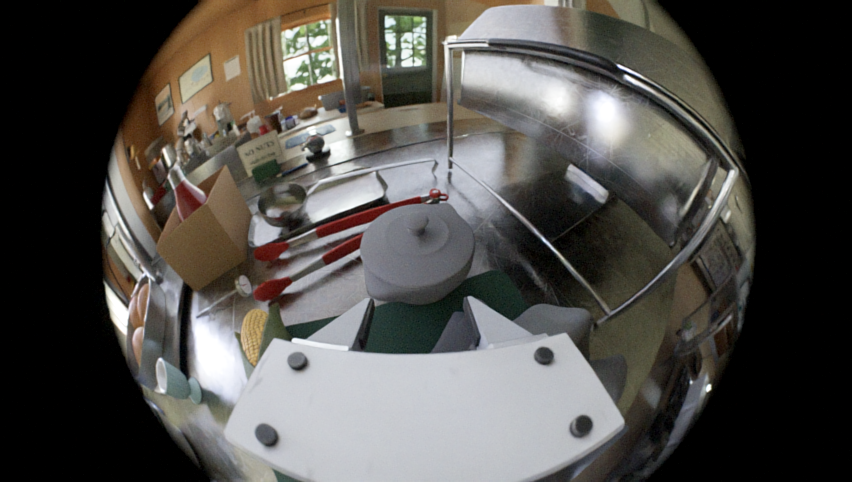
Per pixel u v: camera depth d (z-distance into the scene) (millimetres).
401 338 167
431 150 424
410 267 149
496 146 454
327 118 1374
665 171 68
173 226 141
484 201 303
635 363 117
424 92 2631
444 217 189
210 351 120
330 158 409
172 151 826
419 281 143
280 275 209
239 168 372
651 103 56
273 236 251
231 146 322
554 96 133
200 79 718
